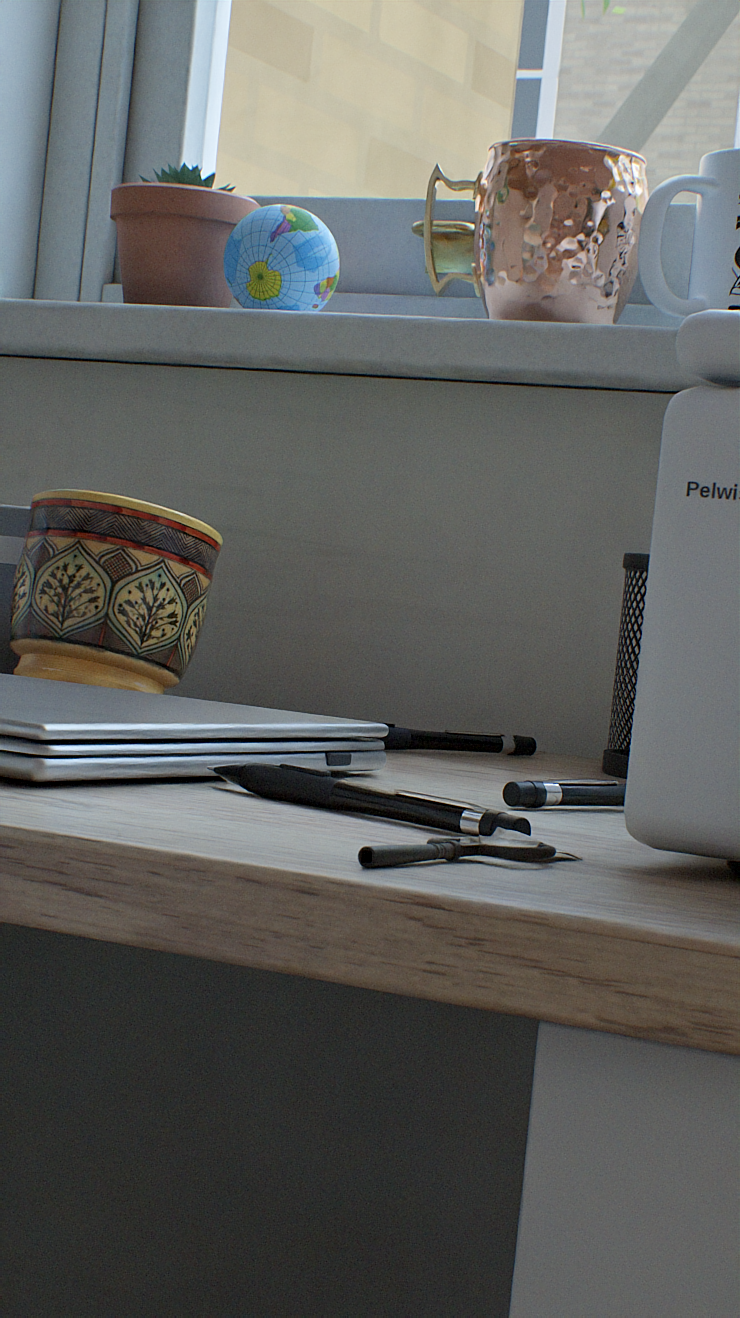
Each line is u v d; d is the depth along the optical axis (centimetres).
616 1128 59.5
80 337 132.8
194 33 149.8
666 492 69.1
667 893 64.5
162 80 150.6
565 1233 60.1
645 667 69.3
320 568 129.0
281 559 130.0
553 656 122.9
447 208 141.7
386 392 127.4
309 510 129.3
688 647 68.6
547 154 124.6
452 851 66.6
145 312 131.0
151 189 135.9
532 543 123.5
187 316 129.8
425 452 126.3
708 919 59.8
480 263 127.3
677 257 135.3
